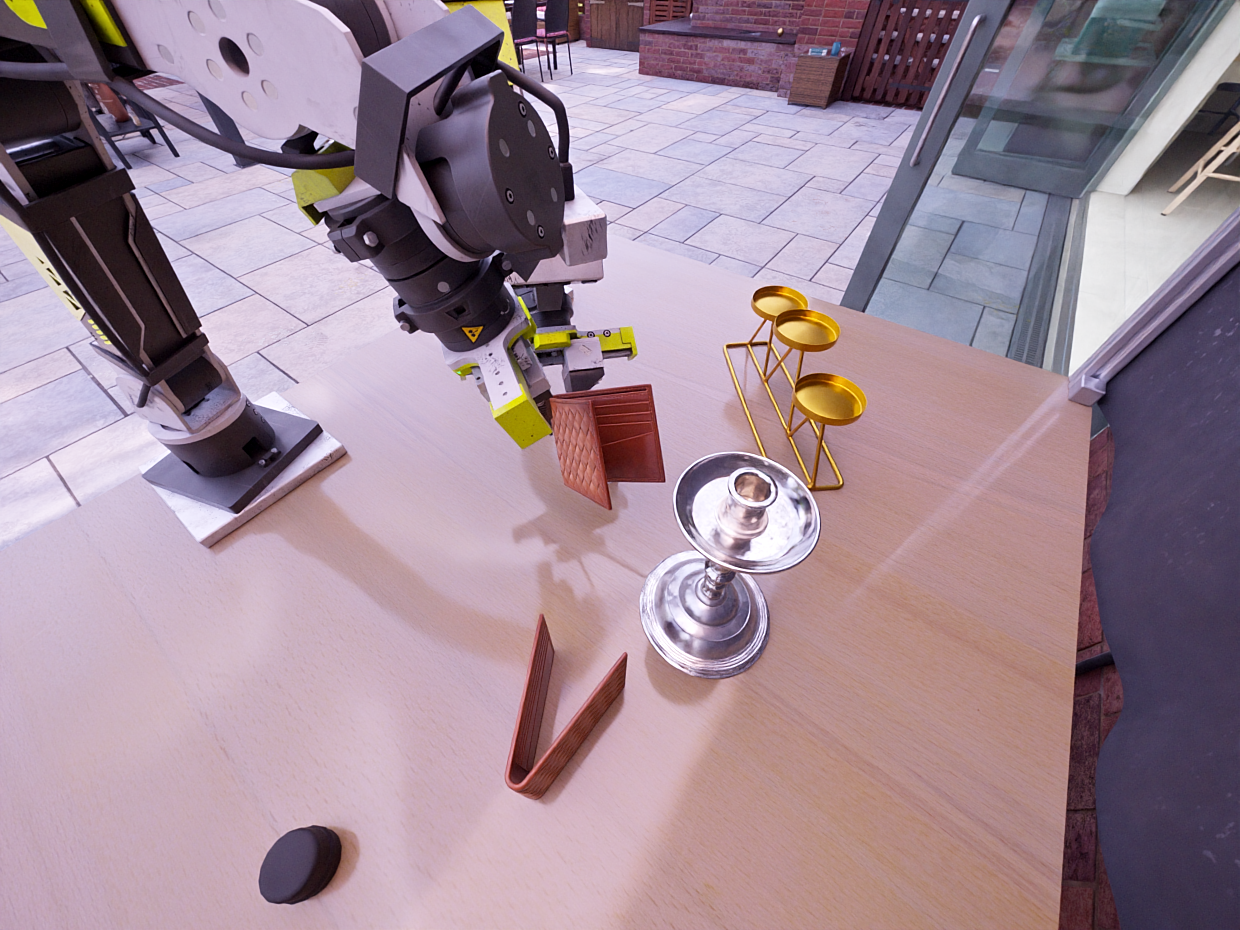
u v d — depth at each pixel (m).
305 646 0.435
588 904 0.316
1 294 2.655
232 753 0.378
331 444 0.585
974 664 0.414
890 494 0.539
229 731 0.389
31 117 0.268
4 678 0.420
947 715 0.388
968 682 0.404
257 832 0.345
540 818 0.347
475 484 0.559
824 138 4.348
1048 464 0.565
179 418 0.460
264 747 0.381
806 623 0.441
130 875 0.330
